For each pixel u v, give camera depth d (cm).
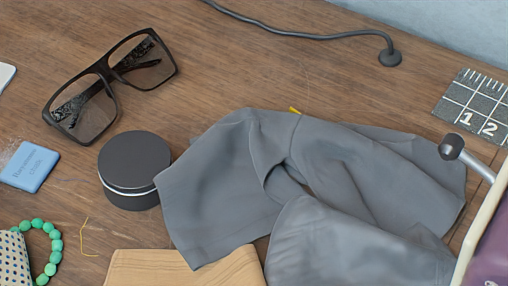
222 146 87.3
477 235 57.8
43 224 85.9
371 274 82.0
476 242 57.7
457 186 88.4
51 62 99.4
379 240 81.3
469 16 98.0
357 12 106.4
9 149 92.3
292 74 97.8
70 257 84.6
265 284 80.0
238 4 104.4
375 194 87.8
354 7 106.1
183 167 84.9
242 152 89.4
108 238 85.8
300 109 94.9
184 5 104.4
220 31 101.9
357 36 101.1
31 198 88.6
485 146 91.7
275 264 81.7
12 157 90.6
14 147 92.4
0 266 79.3
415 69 98.0
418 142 88.9
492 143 91.9
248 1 104.7
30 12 104.1
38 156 90.5
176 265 83.3
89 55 99.9
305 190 87.5
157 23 102.8
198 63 99.0
